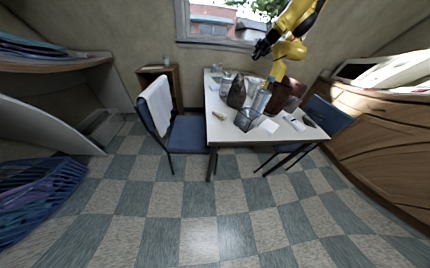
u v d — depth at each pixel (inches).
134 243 22.08
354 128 36.50
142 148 44.58
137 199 30.09
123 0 26.70
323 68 46.96
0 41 21.89
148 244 22.39
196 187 35.27
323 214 29.34
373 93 32.07
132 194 30.91
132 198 30.03
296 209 30.76
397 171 29.42
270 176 39.94
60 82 33.77
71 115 38.10
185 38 38.91
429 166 26.90
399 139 28.91
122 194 30.31
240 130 16.82
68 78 35.80
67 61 27.06
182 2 28.29
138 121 57.28
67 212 24.72
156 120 19.81
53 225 23.10
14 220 20.89
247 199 33.39
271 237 25.25
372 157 32.43
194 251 22.53
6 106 19.29
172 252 21.89
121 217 25.68
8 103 18.80
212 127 16.78
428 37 36.32
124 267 19.28
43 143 30.02
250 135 16.17
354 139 36.49
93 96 48.20
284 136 16.69
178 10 29.52
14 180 27.90
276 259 21.80
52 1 27.26
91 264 19.44
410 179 28.37
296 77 51.85
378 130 31.51
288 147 28.44
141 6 27.92
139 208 28.34
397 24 36.84
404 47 38.41
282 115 21.67
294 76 51.43
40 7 28.14
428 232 29.21
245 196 34.09
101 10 27.86
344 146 39.76
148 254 21.01
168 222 26.88
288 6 12.94
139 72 34.48
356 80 38.61
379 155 31.30
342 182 38.23
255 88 24.69
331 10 31.14
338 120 21.93
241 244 24.15
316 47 39.41
